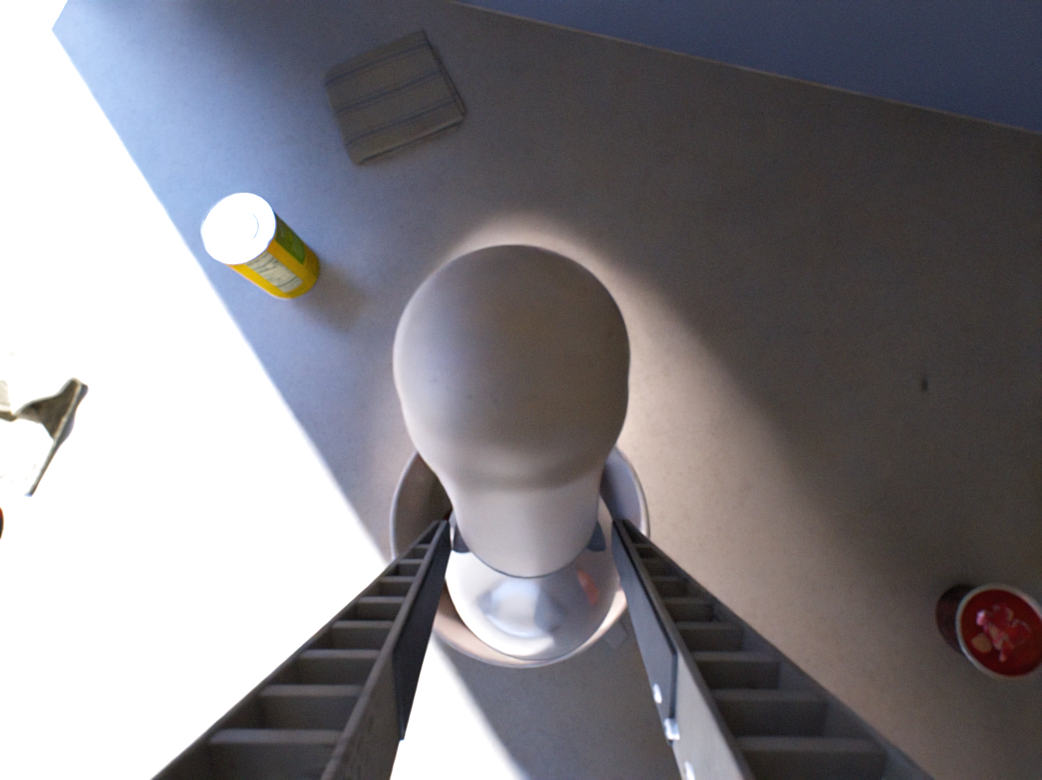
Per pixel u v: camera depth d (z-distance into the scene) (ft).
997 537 1.528
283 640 1.585
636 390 1.678
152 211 1.918
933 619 1.494
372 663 0.260
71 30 2.109
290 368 1.762
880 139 1.807
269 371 1.765
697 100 1.880
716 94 1.880
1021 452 1.572
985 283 1.683
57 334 1.839
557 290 0.171
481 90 1.942
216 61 2.038
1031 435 1.580
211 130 1.975
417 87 1.917
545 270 0.177
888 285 1.700
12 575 1.674
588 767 1.468
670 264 1.759
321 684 0.265
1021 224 1.716
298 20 2.056
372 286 1.806
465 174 1.874
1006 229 1.715
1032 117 1.732
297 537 1.646
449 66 1.972
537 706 1.507
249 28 2.061
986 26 1.513
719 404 1.653
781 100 1.860
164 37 2.076
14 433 1.756
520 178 1.858
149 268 1.871
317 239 1.856
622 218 1.803
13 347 1.791
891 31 1.609
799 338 1.682
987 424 1.594
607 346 0.172
